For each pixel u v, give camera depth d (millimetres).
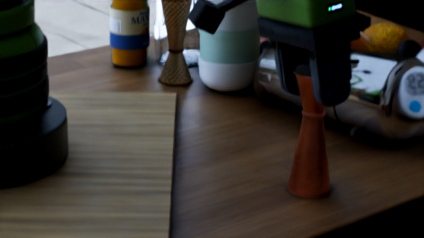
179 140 1212
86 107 1272
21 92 1063
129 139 1185
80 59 1468
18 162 1058
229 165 1151
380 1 2094
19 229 981
